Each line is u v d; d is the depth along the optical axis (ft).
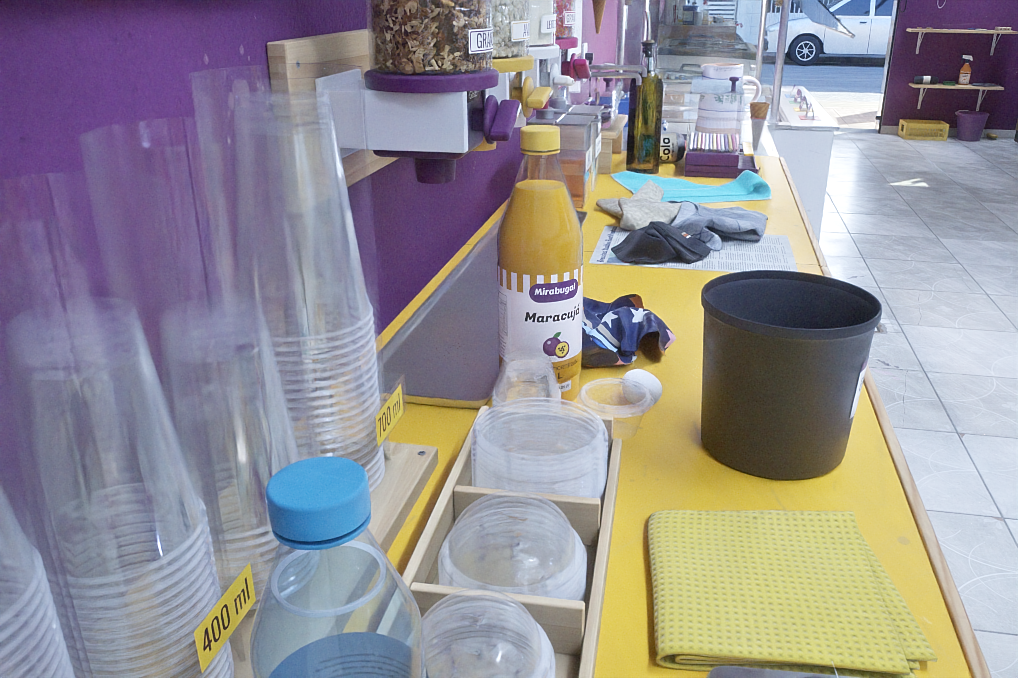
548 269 2.501
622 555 2.007
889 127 25.443
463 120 2.523
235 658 1.620
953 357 10.280
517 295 2.544
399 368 2.970
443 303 3.569
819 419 2.213
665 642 1.682
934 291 12.487
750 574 1.880
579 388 2.834
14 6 1.508
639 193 4.800
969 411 8.981
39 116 1.590
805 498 2.224
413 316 3.341
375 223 3.339
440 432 2.560
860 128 26.460
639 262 4.045
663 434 2.544
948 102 24.862
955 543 6.866
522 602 1.641
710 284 2.425
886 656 1.641
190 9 2.031
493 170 5.200
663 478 2.318
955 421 8.777
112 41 1.771
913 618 1.758
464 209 4.615
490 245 4.351
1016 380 9.678
